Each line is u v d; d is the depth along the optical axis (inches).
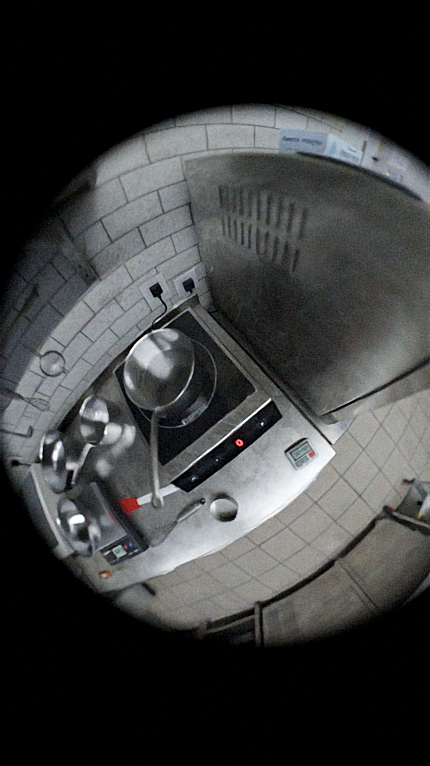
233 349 22.40
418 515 27.89
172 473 14.08
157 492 8.93
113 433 16.61
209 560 36.62
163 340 16.40
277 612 21.30
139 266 14.40
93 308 13.17
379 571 19.01
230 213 8.81
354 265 6.01
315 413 21.99
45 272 5.84
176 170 7.65
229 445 15.94
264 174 4.89
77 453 16.23
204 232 12.80
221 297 20.79
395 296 5.34
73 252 6.94
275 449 18.63
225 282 17.13
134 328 20.39
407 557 16.85
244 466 17.93
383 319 6.60
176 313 22.76
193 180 7.65
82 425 15.38
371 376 9.54
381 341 7.46
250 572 35.33
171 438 15.07
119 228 9.19
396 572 15.27
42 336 8.85
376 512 42.55
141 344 14.83
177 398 13.10
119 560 9.88
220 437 15.50
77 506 9.06
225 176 6.11
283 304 12.40
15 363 6.56
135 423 15.43
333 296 8.31
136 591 21.81
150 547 12.97
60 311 9.58
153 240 13.10
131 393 13.40
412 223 2.73
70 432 17.16
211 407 16.21
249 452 18.46
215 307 25.21
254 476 17.58
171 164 6.80
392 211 2.96
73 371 15.25
